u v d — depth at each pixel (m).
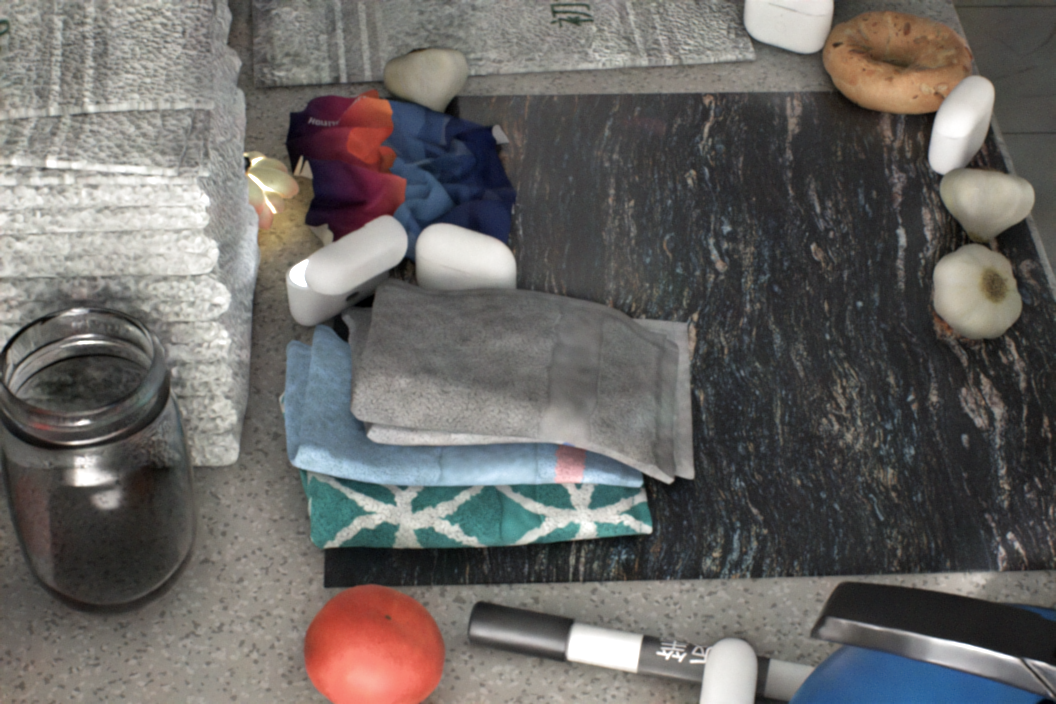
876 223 1.101
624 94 1.187
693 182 1.125
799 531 0.931
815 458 0.966
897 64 1.207
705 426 0.982
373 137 1.142
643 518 0.918
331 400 0.950
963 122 1.102
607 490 0.930
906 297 1.055
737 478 0.956
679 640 0.885
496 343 0.954
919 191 1.122
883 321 1.041
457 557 0.917
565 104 1.179
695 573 0.911
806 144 1.153
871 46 1.195
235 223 0.956
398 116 1.135
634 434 0.930
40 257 0.868
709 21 1.242
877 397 0.999
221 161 0.907
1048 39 2.773
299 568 0.912
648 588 0.907
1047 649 0.685
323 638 0.827
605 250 1.080
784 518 0.937
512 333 0.959
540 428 0.917
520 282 1.060
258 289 1.055
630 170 1.133
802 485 0.953
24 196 0.845
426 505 0.909
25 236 0.859
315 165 1.091
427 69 1.141
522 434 0.922
